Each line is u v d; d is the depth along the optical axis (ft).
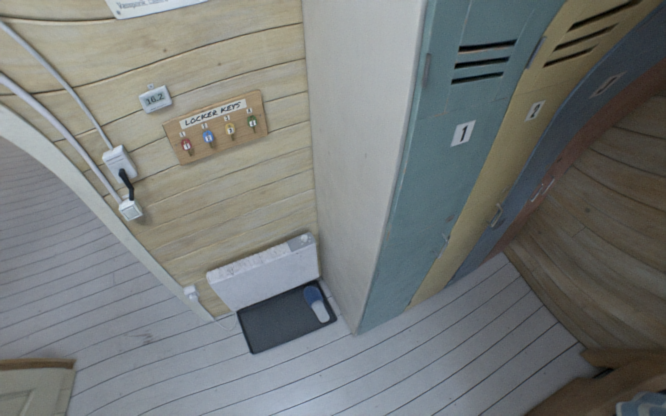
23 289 6.198
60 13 1.632
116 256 6.753
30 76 1.775
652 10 1.787
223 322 5.748
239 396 4.800
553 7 1.357
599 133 3.422
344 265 4.193
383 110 1.808
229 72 2.446
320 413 4.599
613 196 3.744
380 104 1.811
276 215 4.242
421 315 5.695
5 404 4.052
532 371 4.725
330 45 2.084
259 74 2.593
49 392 4.434
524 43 1.464
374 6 1.397
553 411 3.688
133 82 2.081
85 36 1.729
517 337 5.151
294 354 5.336
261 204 3.941
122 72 1.981
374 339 5.458
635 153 3.430
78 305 5.885
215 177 3.272
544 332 5.178
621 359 4.337
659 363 3.923
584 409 3.476
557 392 4.479
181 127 2.572
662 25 1.982
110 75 1.951
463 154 2.105
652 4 1.738
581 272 4.517
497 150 2.323
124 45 1.853
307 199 4.277
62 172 2.261
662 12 1.816
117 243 7.005
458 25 1.194
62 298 6.002
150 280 6.337
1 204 8.108
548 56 1.654
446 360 5.054
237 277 4.414
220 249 4.256
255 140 3.150
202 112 2.567
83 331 5.503
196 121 2.604
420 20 1.169
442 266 4.239
